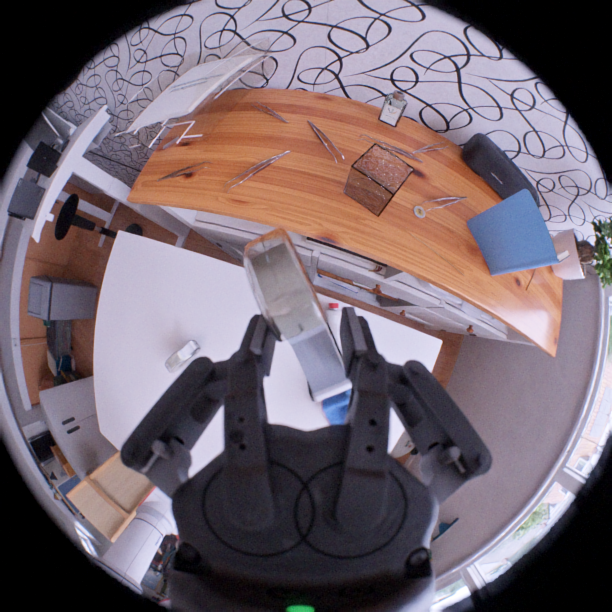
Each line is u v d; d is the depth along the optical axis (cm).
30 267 66.0
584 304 23.6
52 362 99.4
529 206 13.9
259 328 9.7
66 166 20.1
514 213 17.7
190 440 6.2
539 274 29.6
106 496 33.9
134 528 12.4
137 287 44.1
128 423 44.3
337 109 30.9
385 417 5.2
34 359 79.4
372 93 28.5
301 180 31.0
